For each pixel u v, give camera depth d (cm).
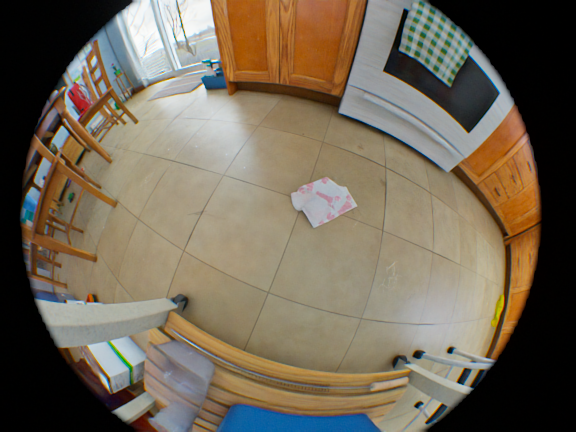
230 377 20.9
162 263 41.3
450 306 32.4
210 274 41.0
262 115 65.8
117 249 41.6
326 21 24.0
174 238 44.5
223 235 45.2
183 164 55.4
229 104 71.1
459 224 46.3
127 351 20.9
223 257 42.9
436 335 28.6
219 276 40.9
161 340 22.7
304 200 46.4
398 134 54.8
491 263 34.3
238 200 49.3
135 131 70.6
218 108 70.0
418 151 61.1
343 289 39.7
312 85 57.0
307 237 45.2
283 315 37.3
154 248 42.9
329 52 38.3
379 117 52.7
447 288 35.9
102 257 39.4
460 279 36.2
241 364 22.7
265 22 29.3
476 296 29.7
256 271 41.7
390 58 25.4
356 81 41.9
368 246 44.1
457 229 45.3
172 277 39.9
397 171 55.2
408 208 48.9
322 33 30.3
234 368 22.1
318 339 34.4
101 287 34.0
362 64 33.8
